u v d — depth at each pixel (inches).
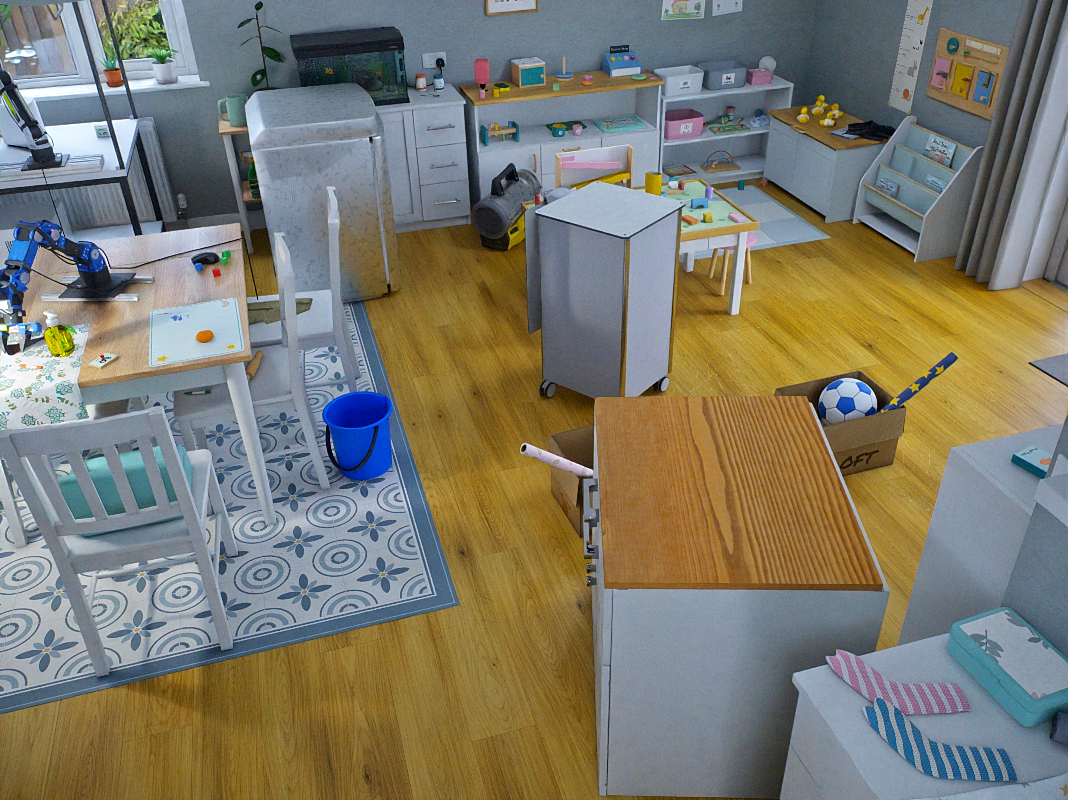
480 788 99.20
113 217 217.34
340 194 182.89
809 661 85.64
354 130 177.78
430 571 127.11
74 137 193.05
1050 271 193.64
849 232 219.27
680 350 175.56
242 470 147.91
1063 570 67.14
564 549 130.06
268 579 126.86
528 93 219.63
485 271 207.77
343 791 99.47
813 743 68.45
